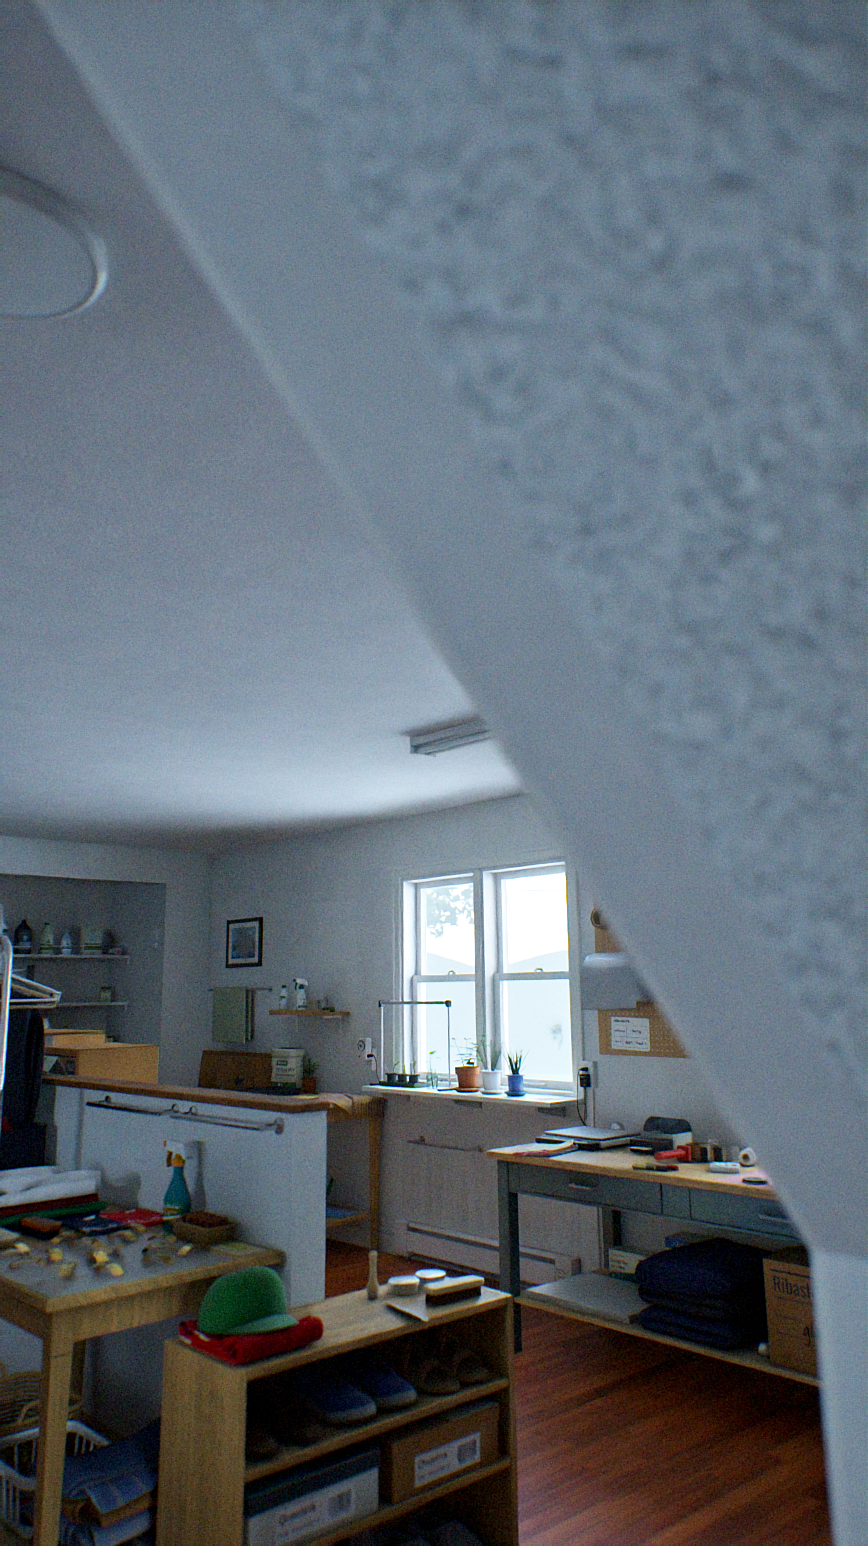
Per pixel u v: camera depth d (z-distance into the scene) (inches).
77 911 306.92
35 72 46.74
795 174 17.08
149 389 70.73
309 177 21.64
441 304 21.74
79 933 306.36
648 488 21.72
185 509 88.14
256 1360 87.70
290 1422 90.03
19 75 46.88
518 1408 144.47
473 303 21.35
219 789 208.54
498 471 23.41
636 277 19.35
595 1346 168.91
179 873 295.25
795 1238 134.95
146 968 294.67
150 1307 95.65
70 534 92.69
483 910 222.02
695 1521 113.91
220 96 21.64
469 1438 99.62
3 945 133.25
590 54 17.63
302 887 269.65
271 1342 87.98
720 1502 118.00
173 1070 285.51
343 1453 91.99
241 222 23.14
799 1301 135.52
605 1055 194.83
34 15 44.09
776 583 21.47
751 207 17.69
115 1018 304.16
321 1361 97.67
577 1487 121.71
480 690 27.77
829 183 16.91
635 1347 168.28
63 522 90.34
